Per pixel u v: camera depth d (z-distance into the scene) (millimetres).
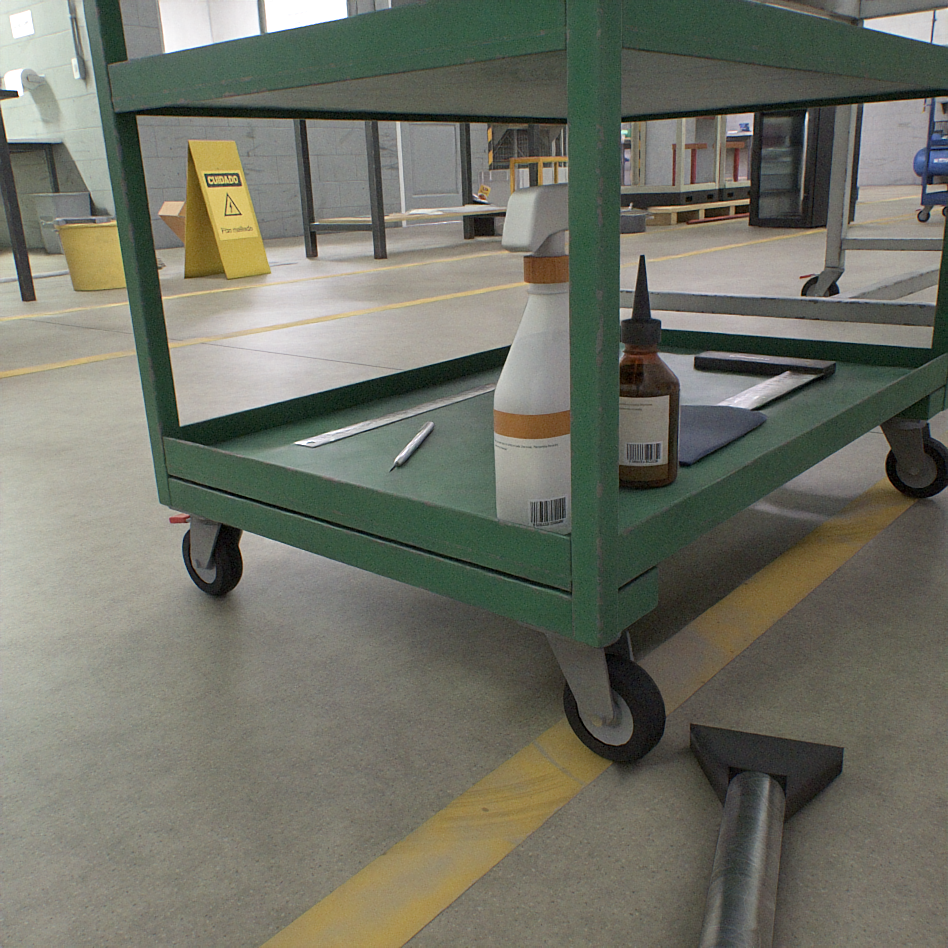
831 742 667
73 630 888
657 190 7104
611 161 514
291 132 7201
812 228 5858
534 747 675
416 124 8200
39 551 1088
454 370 1192
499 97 890
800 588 909
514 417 628
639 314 729
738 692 735
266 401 1797
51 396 1920
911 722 687
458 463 838
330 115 979
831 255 2482
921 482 1128
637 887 540
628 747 637
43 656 840
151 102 751
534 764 655
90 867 575
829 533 1041
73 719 738
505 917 523
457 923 520
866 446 1354
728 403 989
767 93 990
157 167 6426
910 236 4932
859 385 1065
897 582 915
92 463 1433
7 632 890
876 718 694
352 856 575
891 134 14147
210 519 890
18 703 764
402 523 687
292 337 2537
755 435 886
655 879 546
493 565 637
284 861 573
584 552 582
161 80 736
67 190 6753
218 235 4169
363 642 840
